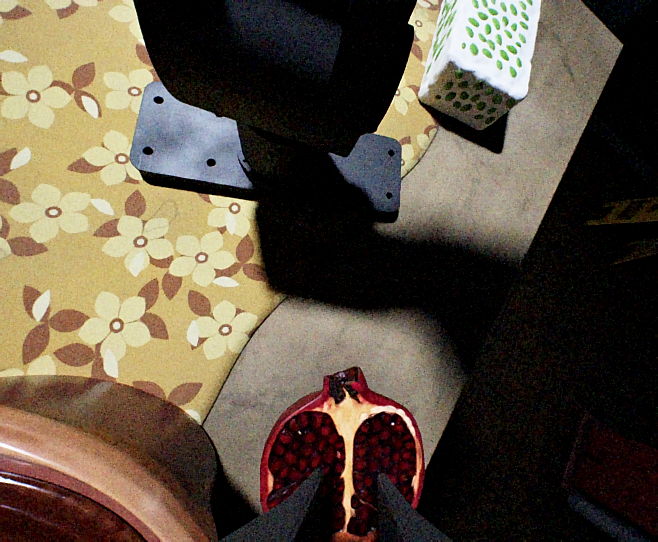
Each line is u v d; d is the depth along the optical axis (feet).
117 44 0.603
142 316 0.541
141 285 0.549
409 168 0.758
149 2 0.201
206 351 0.560
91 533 0.285
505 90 0.688
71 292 0.516
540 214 0.870
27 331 0.490
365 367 0.648
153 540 0.308
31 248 0.510
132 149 0.547
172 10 0.204
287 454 0.439
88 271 0.528
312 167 0.545
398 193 0.697
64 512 0.281
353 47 0.215
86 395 0.418
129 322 0.534
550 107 0.957
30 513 0.275
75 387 0.435
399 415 0.496
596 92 1.039
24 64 0.551
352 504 0.453
